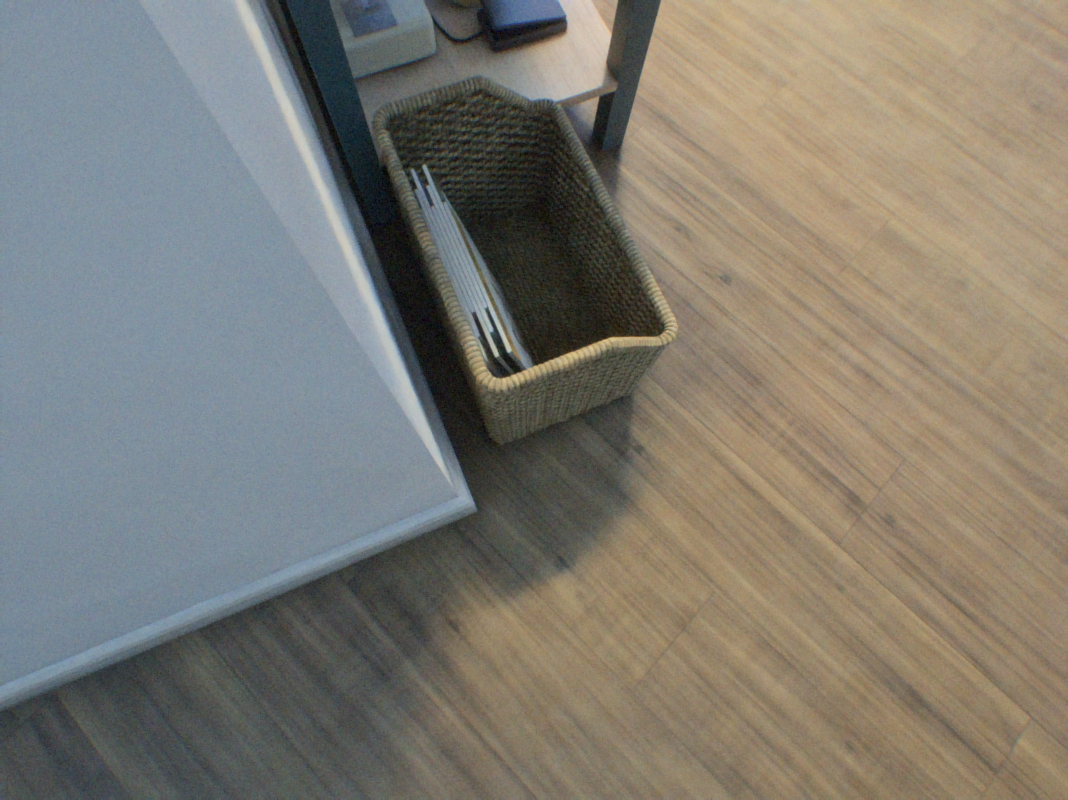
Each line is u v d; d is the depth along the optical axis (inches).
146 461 10.71
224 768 30.13
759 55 45.26
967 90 44.76
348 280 12.77
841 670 32.29
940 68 45.35
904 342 38.32
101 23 3.95
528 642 32.30
